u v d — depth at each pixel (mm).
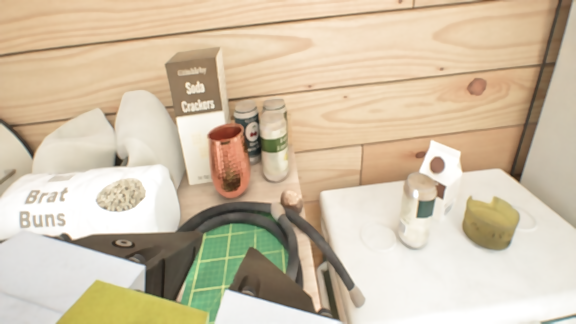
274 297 93
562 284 486
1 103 709
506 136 852
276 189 612
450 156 607
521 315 468
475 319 464
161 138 590
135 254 98
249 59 713
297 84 746
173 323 57
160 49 688
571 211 683
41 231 418
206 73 564
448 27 717
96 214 411
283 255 458
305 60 724
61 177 455
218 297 405
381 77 755
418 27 712
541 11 718
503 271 519
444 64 753
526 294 479
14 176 672
